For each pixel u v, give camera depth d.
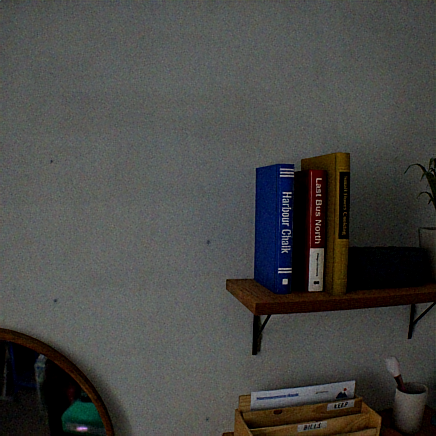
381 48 0.914
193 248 0.868
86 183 0.826
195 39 0.843
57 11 0.792
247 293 0.749
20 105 0.794
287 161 0.890
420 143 0.944
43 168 0.810
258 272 0.842
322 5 0.884
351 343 0.942
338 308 0.707
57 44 0.798
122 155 0.834
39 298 0.823
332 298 0.707
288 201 0.733
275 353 0.912
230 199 0.875
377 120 0.921
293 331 0.915
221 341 0.890
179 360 0.877
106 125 0.825
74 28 0.801
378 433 0.787
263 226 0.813
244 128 0.871
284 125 0.885
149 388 0.870
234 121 0.867
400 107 0.930
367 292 0.748
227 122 0.865
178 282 0.867
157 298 0.862
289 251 0.740
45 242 0.819
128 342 0.858
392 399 0.974
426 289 0.758
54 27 0.794
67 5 0.795
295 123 0.889
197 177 0.861
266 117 0.877
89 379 0.848
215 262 0.878
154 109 0.839
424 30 0.933
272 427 0.788
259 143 0.878
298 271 0.797
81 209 0.827
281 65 0.876
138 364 0.864
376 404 0.967
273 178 0.756
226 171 0.870
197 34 0.843
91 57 0.811
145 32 0.826
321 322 0.925
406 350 0.971
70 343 0.838
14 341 0.788
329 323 0.929
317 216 0.749
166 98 0.842
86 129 0.819
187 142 0.854
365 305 0.716
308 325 0.920
